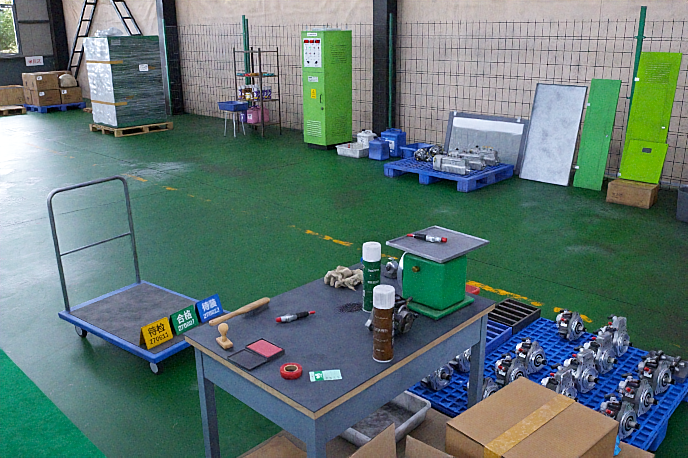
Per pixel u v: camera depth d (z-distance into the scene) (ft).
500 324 10.641
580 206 19.765
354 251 15.968
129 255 15.846
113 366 10.556
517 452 4.729
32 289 13.775
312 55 28.304
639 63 20.262
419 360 6.451
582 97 21.932
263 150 29.569
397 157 27.606
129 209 12.288
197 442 8.575
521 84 25.162
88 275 14.556
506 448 4.772
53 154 29.361
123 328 10.814
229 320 6.900
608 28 22.210
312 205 20.194
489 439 4.893
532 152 23.273
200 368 6.657
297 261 15.320
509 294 13.275
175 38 42.046
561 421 5.099
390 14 27.139
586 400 8.713
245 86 33.718
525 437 4.898
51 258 15.682
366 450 4.708
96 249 16.309
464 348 7.127
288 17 33.908
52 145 31.770
